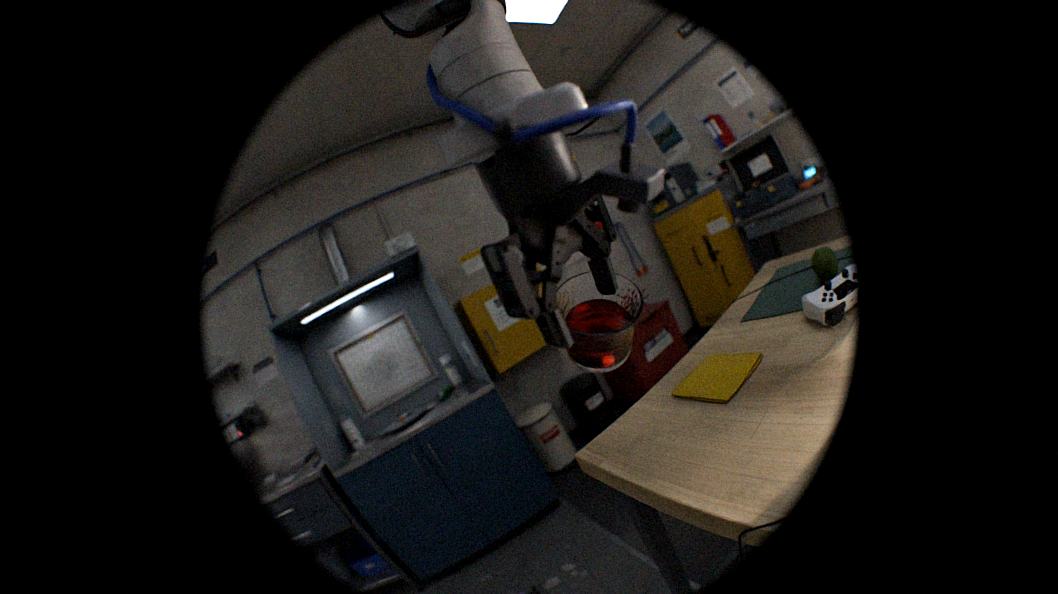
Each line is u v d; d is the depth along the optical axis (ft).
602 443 1.574
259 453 4.691
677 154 8.612
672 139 8.455
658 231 8.826
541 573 3.585
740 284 7.121
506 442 4.849
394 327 6.045
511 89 0.579
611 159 9.684
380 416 5.617
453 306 7.053
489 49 0.536
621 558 3.240
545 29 5.725
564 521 4.650
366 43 3.811
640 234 9.526
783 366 1.167
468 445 4.624
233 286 5.052
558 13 5.156
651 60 7.244
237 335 4.974
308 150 5.688
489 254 0.692
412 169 7.169
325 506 3.576
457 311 6.864
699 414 1.311
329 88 4.369
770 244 7.259
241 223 5.256
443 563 4.044
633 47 7.031
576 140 9.270
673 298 9.627
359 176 6.635
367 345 5.784
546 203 0.755
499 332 6.370
